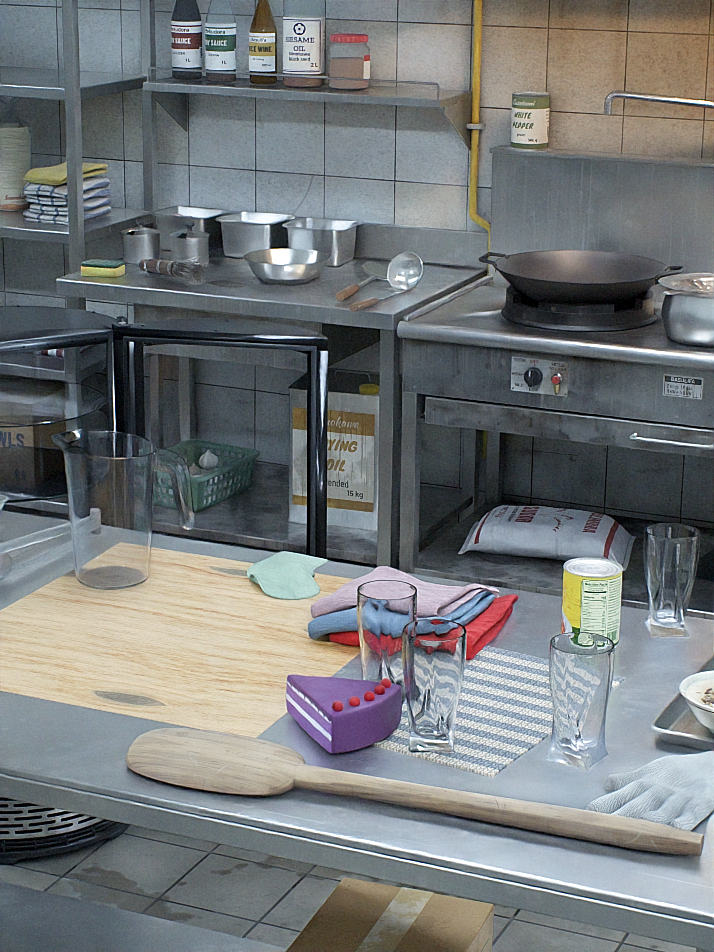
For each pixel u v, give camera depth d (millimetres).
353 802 2221
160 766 2263
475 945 2868
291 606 2801
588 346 4541
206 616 2761
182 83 5290
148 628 2715
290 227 5249
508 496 5444
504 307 4869
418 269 5007
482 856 2103
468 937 2853
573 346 4554
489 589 2821
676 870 2079
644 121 5039
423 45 5220
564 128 5126
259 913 3673
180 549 3031
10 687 2517
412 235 5333
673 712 2438
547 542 4932
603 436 4612
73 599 2819
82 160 5709
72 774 2282
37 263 5855
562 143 5138
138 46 5548
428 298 4926
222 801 2220
